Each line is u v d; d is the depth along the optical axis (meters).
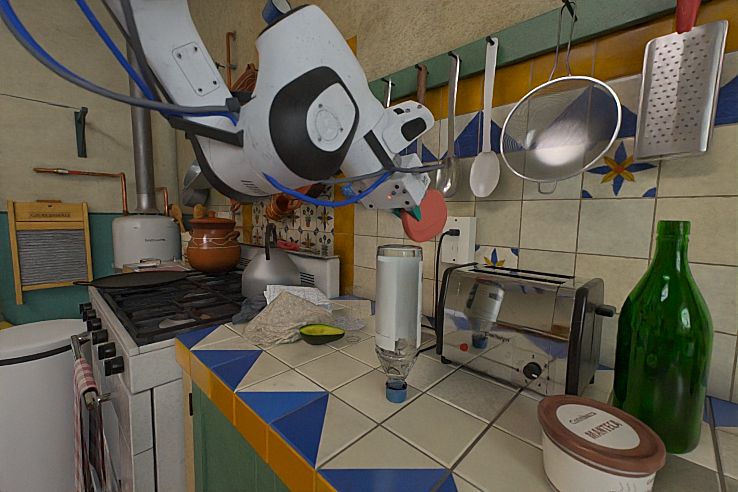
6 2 0.206
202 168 0.350
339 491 0.324
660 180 0.532
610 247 0.583
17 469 1.152
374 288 1.008
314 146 0.276
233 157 0.309
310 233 1.232
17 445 1.145
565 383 0.445
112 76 2.054
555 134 0.607
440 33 0.796
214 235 1.309
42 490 1.195
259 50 0.304
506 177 0.703
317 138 0.278
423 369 0.574
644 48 0.537
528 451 0.381
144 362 0.692
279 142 0.267
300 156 0.275
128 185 2.155
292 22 0.286
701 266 0.506
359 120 0.347
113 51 0.271
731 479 0.351
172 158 2.325
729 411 0.472
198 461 0.681
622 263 0.573
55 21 1.861
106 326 0.902
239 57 1.552
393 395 0.469
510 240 0.705
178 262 1.601
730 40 0.474
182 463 0.767
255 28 1.427
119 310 0.865
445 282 0.582
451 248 0.771
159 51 0.293
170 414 0.738
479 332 0.531
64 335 1.230
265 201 1.462
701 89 0.466
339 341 0.693
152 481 0.727
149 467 0.720
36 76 1.823
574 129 0.611
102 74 2.019
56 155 1.902
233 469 0.564
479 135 0.740
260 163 0.291
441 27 0.793
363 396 0.487
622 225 0.570
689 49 0.471
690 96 0.473
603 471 0.286
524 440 0.402
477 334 0.534
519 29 0.651
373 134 0.356
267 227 0.984
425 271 0.868
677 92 0.481
